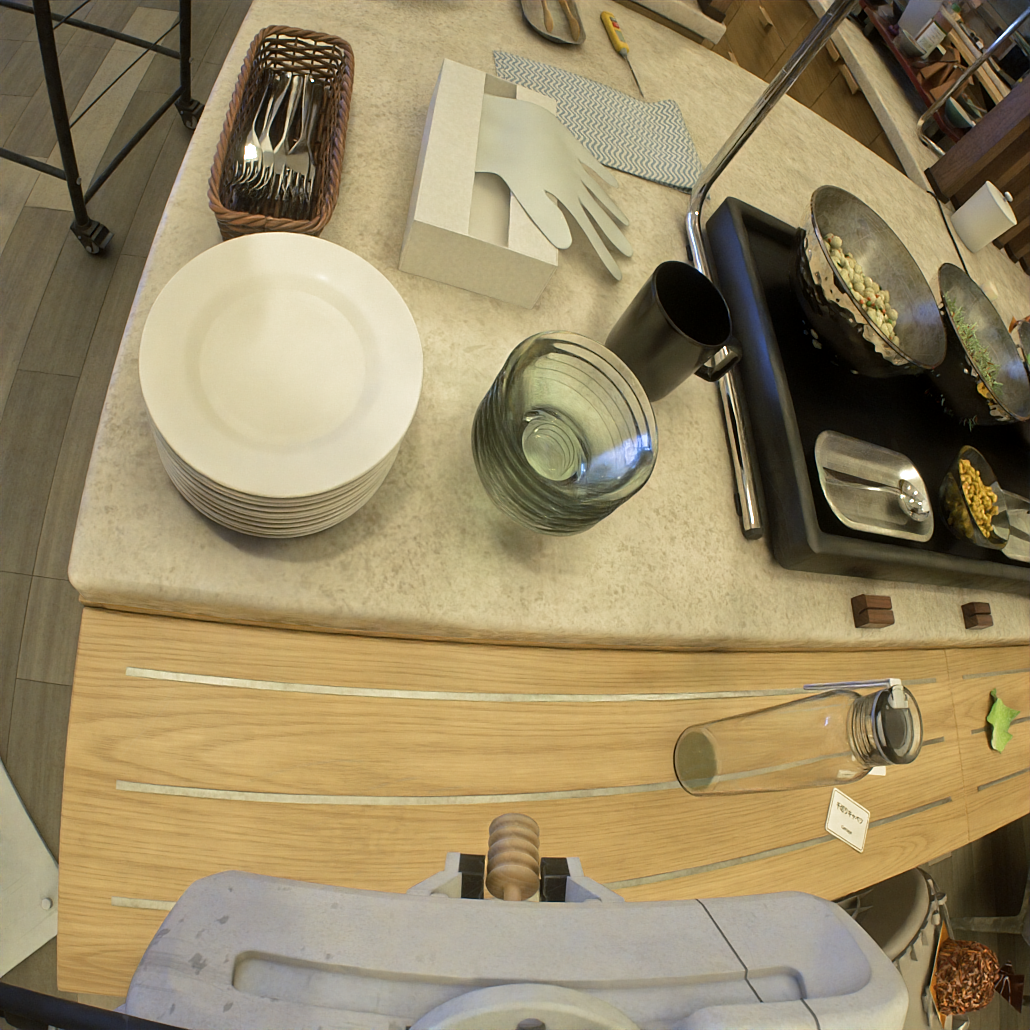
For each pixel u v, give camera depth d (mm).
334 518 391
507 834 217
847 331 563
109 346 1172
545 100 594
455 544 455
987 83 2912
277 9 589
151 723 377
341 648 447
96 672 372
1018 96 1000
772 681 590
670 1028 108
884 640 615
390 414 376
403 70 622
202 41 1559
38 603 965
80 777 345
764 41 1873
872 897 977
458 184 500
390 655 459
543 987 109
